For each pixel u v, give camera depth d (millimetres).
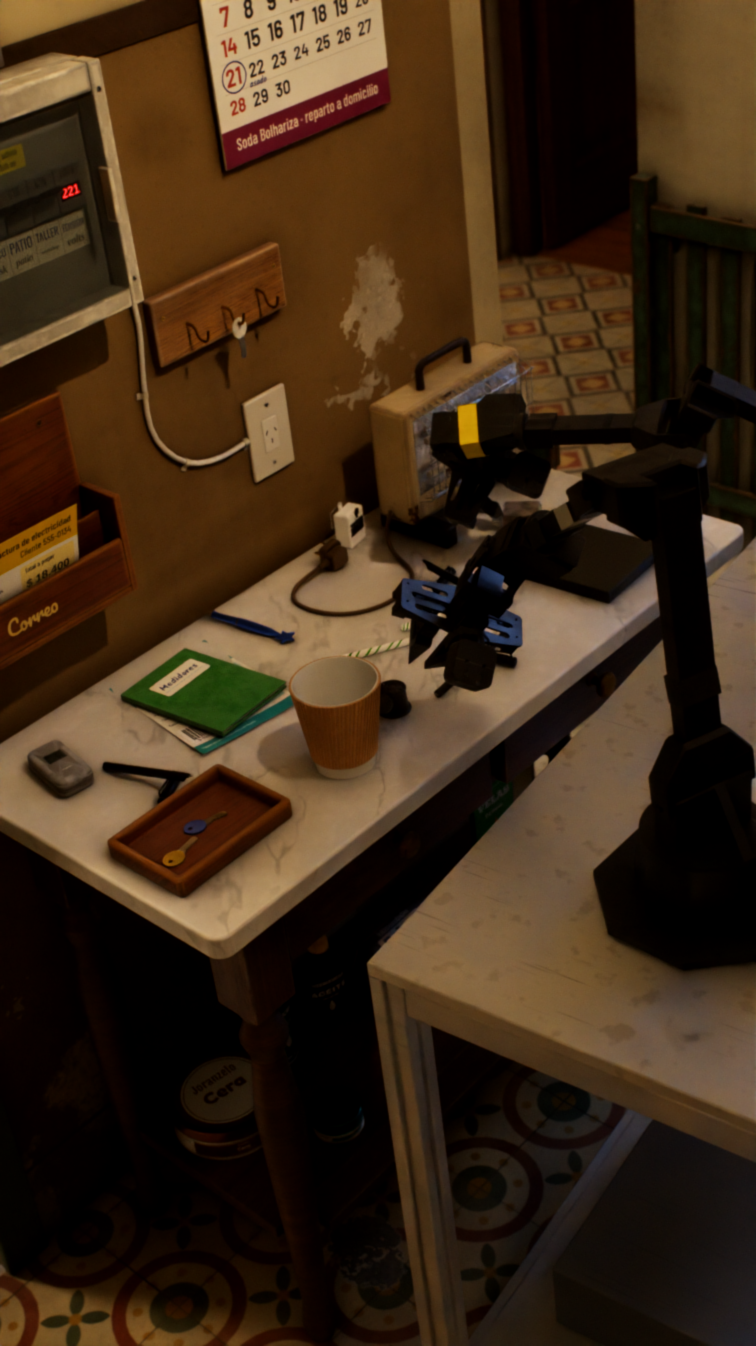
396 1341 2257
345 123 2224
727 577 2172
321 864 1837
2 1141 2304
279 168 2161
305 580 2308
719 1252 2026
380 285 2369
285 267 2222
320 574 2342
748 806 1640
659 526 1488
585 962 1628
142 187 2008
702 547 1516
